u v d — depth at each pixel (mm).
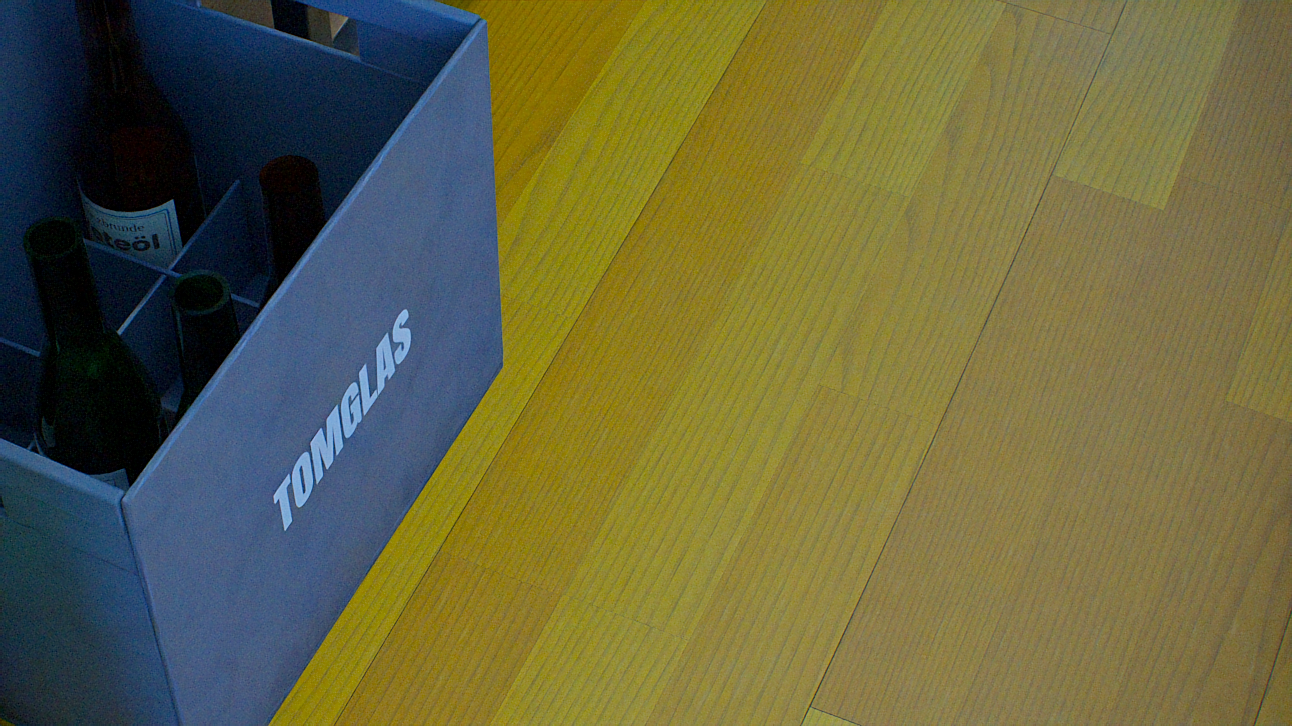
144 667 1021
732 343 1273
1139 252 1301
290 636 1124
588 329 1284
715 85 1396
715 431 1237
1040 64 1396
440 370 1183
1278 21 1412
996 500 1201
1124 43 1405
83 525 950
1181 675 1131
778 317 1283
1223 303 1275
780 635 1158
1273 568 1166
